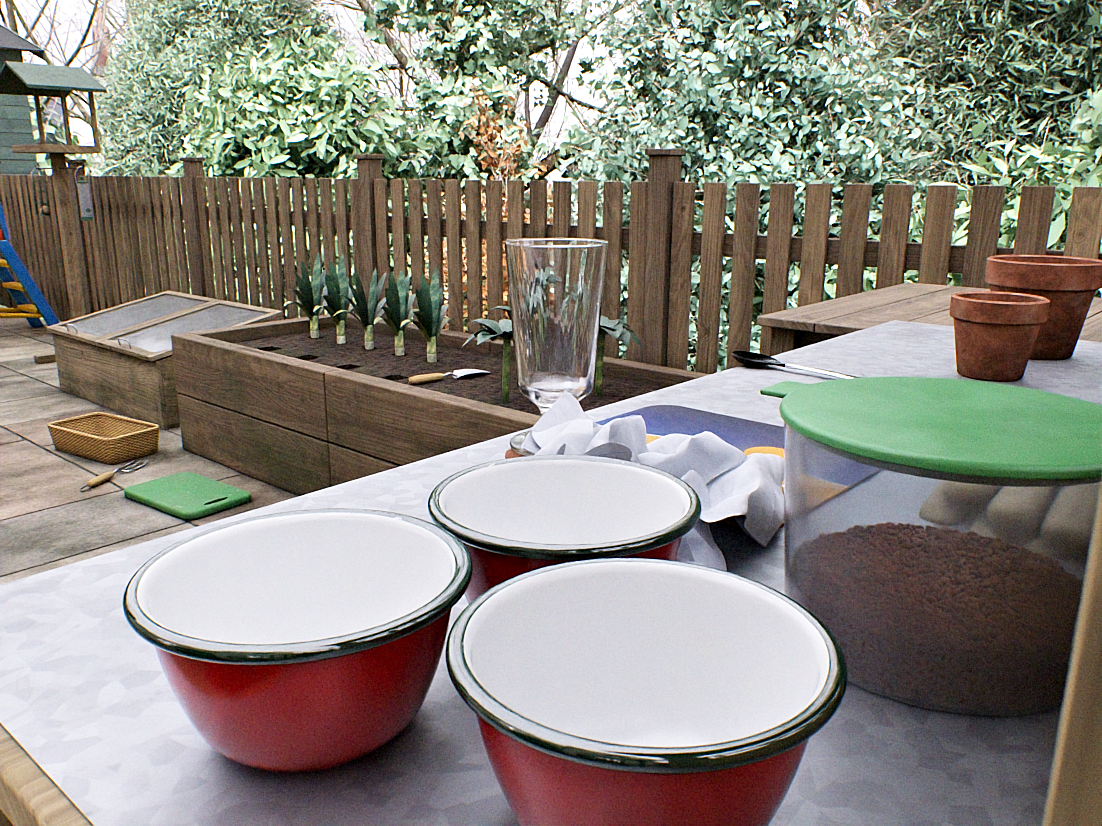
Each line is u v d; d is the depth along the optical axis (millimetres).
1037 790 303
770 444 681
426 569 361
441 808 293
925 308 1830
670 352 2937
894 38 7769
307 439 2952
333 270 3458
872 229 5178
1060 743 85
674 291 2881
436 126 8454
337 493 581
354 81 7985
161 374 3790
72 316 5274
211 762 316
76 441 3446
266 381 3053
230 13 10159
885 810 293
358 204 3865
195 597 345
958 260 2311
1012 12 6591
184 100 10099
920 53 7341
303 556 376
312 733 289
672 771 219
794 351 1055
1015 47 6455
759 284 5485
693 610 324
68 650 389
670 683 328
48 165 22577
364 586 377
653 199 2847
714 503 521
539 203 3187
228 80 8613
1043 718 343
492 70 8780
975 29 7354
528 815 255
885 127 5390
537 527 451
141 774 309
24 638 399
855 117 5582
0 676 369
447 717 342
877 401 394
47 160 22527
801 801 297
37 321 6349
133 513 2901
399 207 3691
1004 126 6748
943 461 315
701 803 233
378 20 8728
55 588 447
